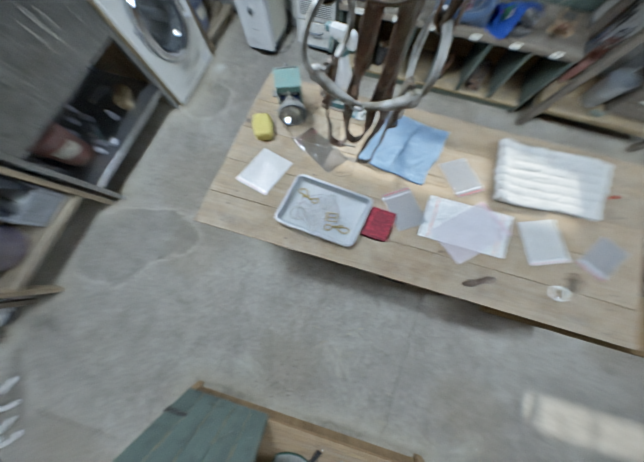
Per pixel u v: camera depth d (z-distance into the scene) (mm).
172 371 1325
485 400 1292
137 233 1494
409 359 1337
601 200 686
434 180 713
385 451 1221
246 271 1442
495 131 748
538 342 1355
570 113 1480
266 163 726
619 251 667
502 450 1243
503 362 1333
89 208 1529
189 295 1413
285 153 733
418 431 1262
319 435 1166
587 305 636
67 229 1500
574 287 645
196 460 841
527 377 1316
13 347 1353
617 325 625
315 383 1311
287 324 1377
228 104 1694
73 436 1259
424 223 680
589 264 650
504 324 1375
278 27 1654
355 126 753
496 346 1350
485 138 743
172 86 1536
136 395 1300
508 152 694
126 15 1146
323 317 1385
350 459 1134
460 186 709
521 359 1336
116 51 1308
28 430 1266
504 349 1347
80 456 1240
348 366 1329
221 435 978
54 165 1377
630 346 614
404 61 1676
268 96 777
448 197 702
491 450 1243
